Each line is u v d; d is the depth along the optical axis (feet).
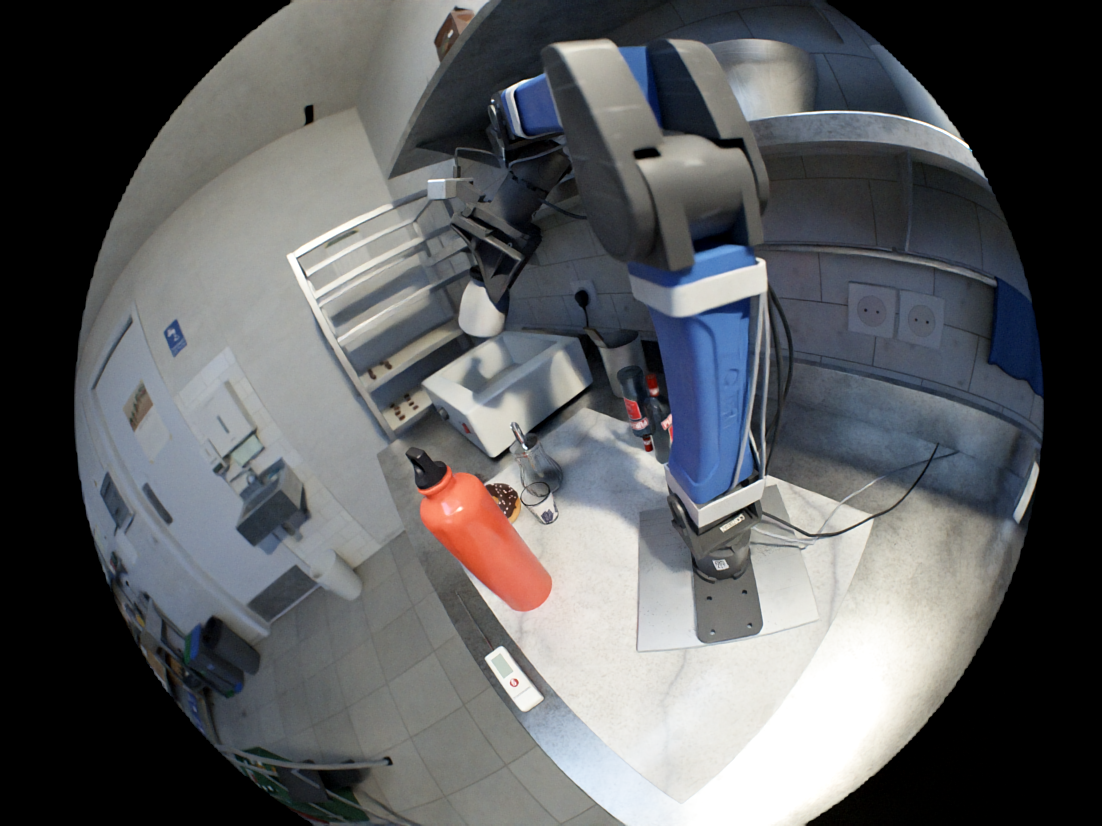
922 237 0.685
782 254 1.376
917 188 0.565
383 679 3.570
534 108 0.644
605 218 0.500
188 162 1.477
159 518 2.920
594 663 0.966
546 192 1.124
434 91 1.273
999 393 0.514
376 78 2.762
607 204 0.464
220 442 3.648
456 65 1.072
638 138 0.361
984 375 0.607
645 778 0.536
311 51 1.516
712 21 0.677
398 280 5.468
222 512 4.105
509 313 4.141
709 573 1.006
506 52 1.093
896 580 0.698
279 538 4.818
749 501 0.852
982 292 0.473
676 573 1.140
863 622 0.672
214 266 3.180
